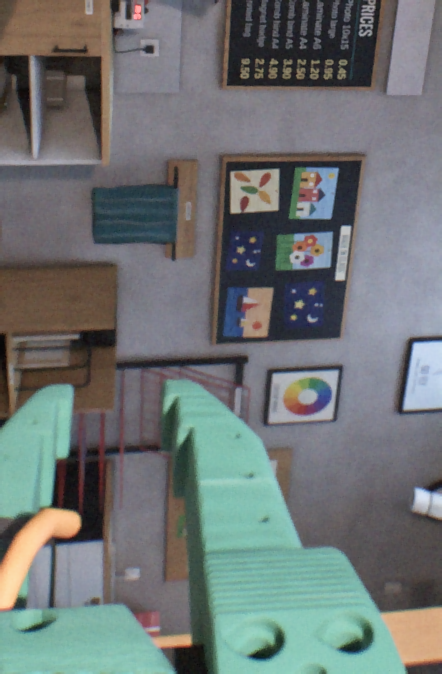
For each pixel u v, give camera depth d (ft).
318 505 19.338
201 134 15.430
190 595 0.477
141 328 16.787
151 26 14.471
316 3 14.765
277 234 16.391
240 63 14.955
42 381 15.840
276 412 18.048
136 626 0.345
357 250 16.912
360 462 19.051
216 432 0.527
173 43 14.646
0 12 11.801
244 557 0.391
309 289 16.986
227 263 16.453
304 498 19.188
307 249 16.625
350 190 16.284
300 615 0.354
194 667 0.358
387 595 20.836
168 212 15.525
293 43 14.974
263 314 17.034
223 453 0.510
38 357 15.478
